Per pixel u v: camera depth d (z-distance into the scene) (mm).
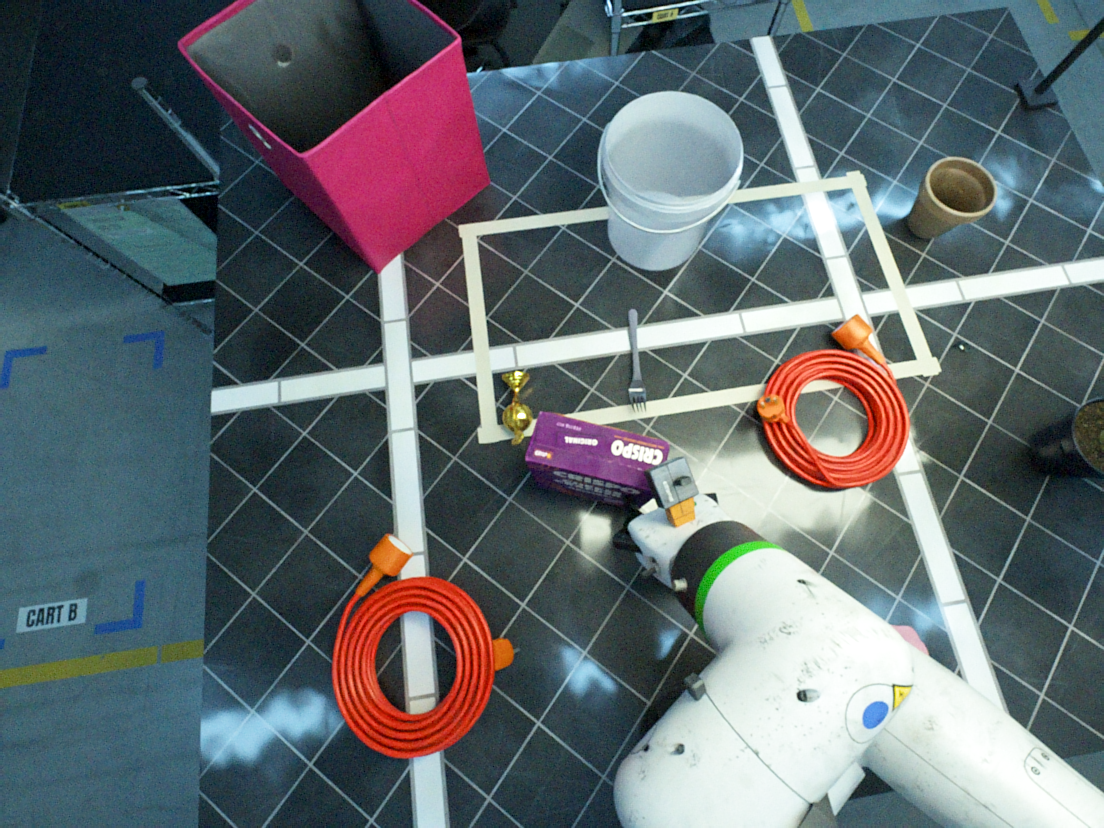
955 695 491
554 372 884
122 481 1744
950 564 798
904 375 883
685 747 365
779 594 396
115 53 1229
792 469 817
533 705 744
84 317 1911
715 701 371
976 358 891
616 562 798
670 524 576
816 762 340
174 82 1205
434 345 897
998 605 781
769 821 339
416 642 767
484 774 720
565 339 901
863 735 346
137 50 1232
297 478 834
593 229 962
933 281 932
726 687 372
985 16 1108
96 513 1715
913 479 834
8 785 1501
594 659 760
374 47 925
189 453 1770
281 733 734
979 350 896
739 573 433
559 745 730
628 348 896
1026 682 752
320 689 749
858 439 852
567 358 891
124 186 1126
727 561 451
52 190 1123
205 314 1914
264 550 803
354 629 743
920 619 776
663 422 860
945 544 806
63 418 1804
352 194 768
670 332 904
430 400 870
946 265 941
